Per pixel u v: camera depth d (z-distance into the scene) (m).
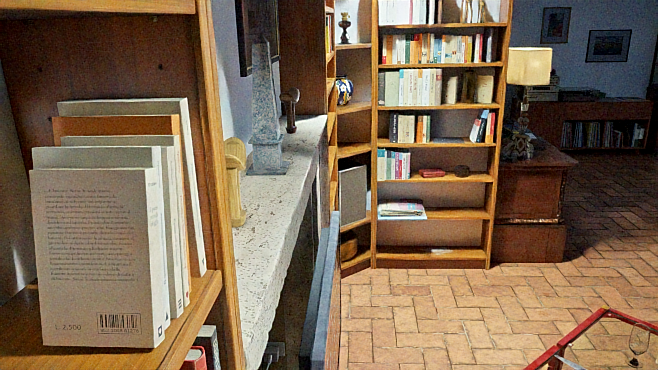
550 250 3.579
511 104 6.432
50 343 0.411
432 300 3.175
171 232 0.438
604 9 6.059
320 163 2.225
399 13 3.199
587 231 4.128
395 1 2.967
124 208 0.394
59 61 0.480
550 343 2.727
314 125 1.993
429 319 2.978
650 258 3.645
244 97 1.516
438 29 3.216
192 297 0.489
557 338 2.769
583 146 6.238
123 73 0.481
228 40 1.333
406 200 3.558
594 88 6.371
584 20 6.114
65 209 0.397
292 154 1.566
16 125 0.504
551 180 3.449
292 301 2.261
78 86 0.487
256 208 1.122
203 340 0.550
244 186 1.272
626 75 6.295
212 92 0.494
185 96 0.484
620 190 5.067
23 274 0.519
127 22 0.465
